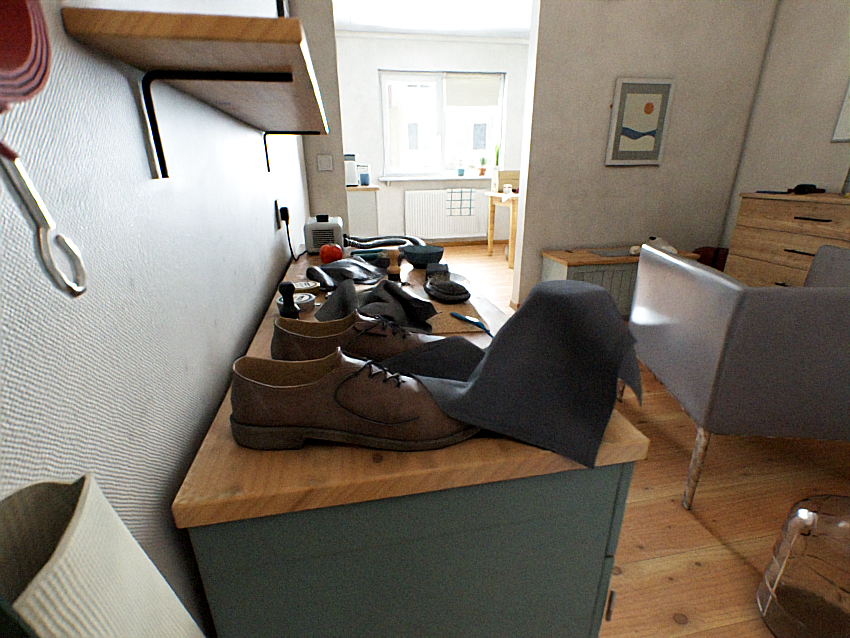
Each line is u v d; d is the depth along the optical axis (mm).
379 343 561
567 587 527
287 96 576
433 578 475
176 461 435
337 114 2447
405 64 4871
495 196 4553
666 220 3097
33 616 121
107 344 329
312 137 2464
